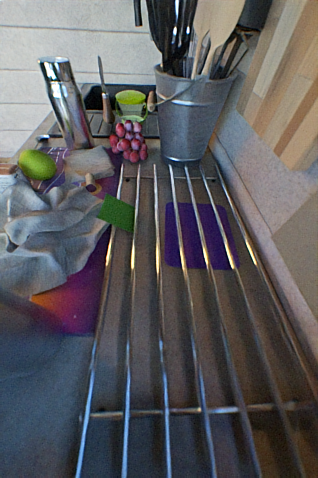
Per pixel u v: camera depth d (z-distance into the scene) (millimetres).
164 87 331
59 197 353
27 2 703
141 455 166
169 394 192
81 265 274
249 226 340
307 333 220
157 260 271
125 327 230
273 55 233
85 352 212
